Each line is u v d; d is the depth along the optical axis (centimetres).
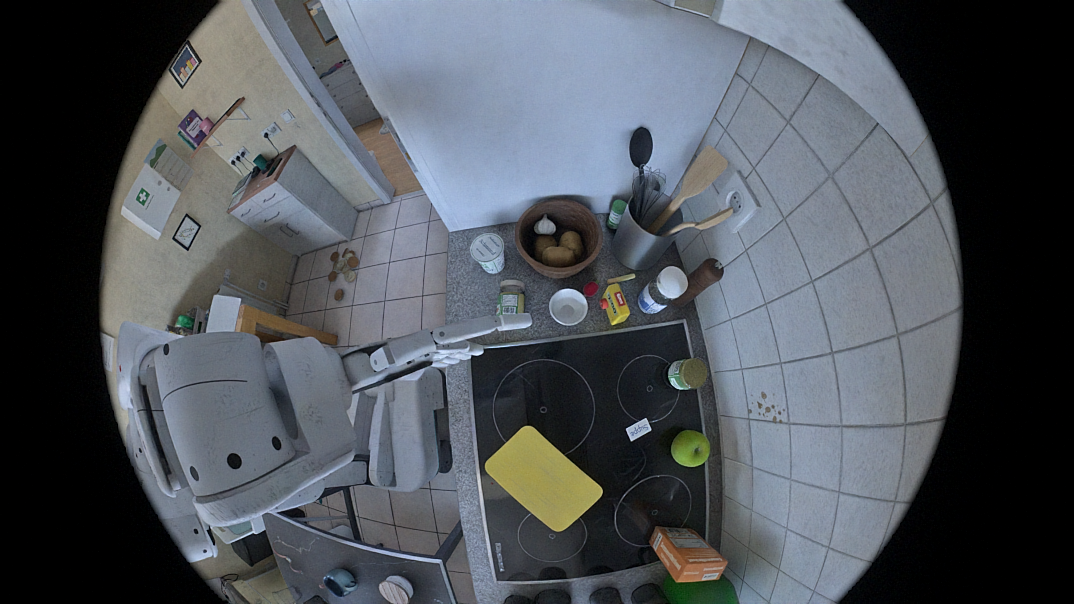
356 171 145.7
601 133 39.3
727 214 28.5
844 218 14.9
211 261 87.0
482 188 50.9
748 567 21.6
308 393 10.6
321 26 119.9
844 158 12.4
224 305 71.6
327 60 164.7
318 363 12.1
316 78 80.2
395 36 19.0
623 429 45.2
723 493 37.5
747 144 28.0
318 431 10.5
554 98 32.4
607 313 53.5
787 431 24.7
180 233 58.7
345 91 191.6
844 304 16.5
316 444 10.0
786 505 20.1
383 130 56.0
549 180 50.7
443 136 36.9
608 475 42.2
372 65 21.9
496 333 54.2
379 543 98.4
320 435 10.5
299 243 156.6
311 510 104.0
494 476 43.1
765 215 28.7
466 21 19.4
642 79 28.4
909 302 7.0
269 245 142.2
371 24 16.2
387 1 14.1
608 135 39.8
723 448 41.1
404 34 19.1
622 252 54.2
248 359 8.2
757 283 33.0
